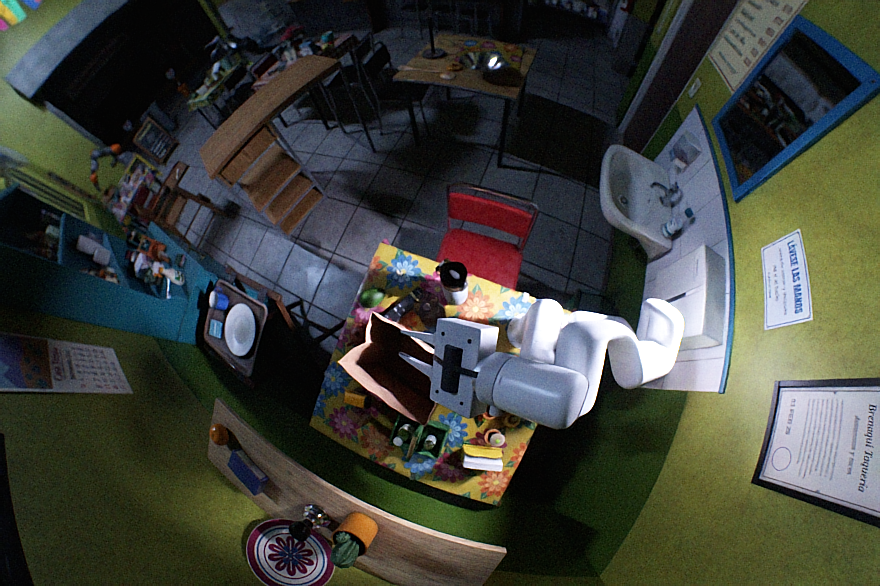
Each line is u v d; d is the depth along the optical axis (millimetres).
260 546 276
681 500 375
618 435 876
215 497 331
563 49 2616
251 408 890
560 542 666
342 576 318
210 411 648
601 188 1049
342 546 297
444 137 2141
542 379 297
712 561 171
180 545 154
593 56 2591
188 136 2799
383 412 919
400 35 2836
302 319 1794
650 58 1247
